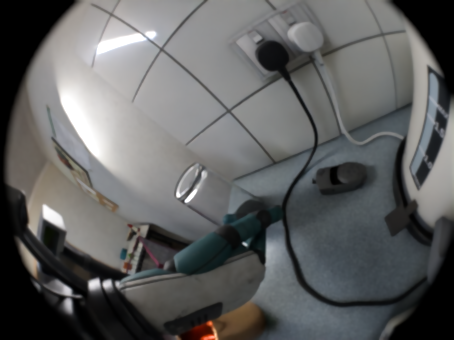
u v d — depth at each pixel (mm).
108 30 86
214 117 233
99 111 240
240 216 154
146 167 408
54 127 287
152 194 581
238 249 92
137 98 209
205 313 53
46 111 196
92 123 273
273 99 192
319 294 107
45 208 93
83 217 1159
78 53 92
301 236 178
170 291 51
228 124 241
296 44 103
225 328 83
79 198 1190
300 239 176
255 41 122
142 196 637
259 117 221
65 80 135
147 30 111
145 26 104
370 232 108
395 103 117
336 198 170
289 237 190
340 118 161
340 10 55
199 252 76
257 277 78
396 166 98
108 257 1239
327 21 79
